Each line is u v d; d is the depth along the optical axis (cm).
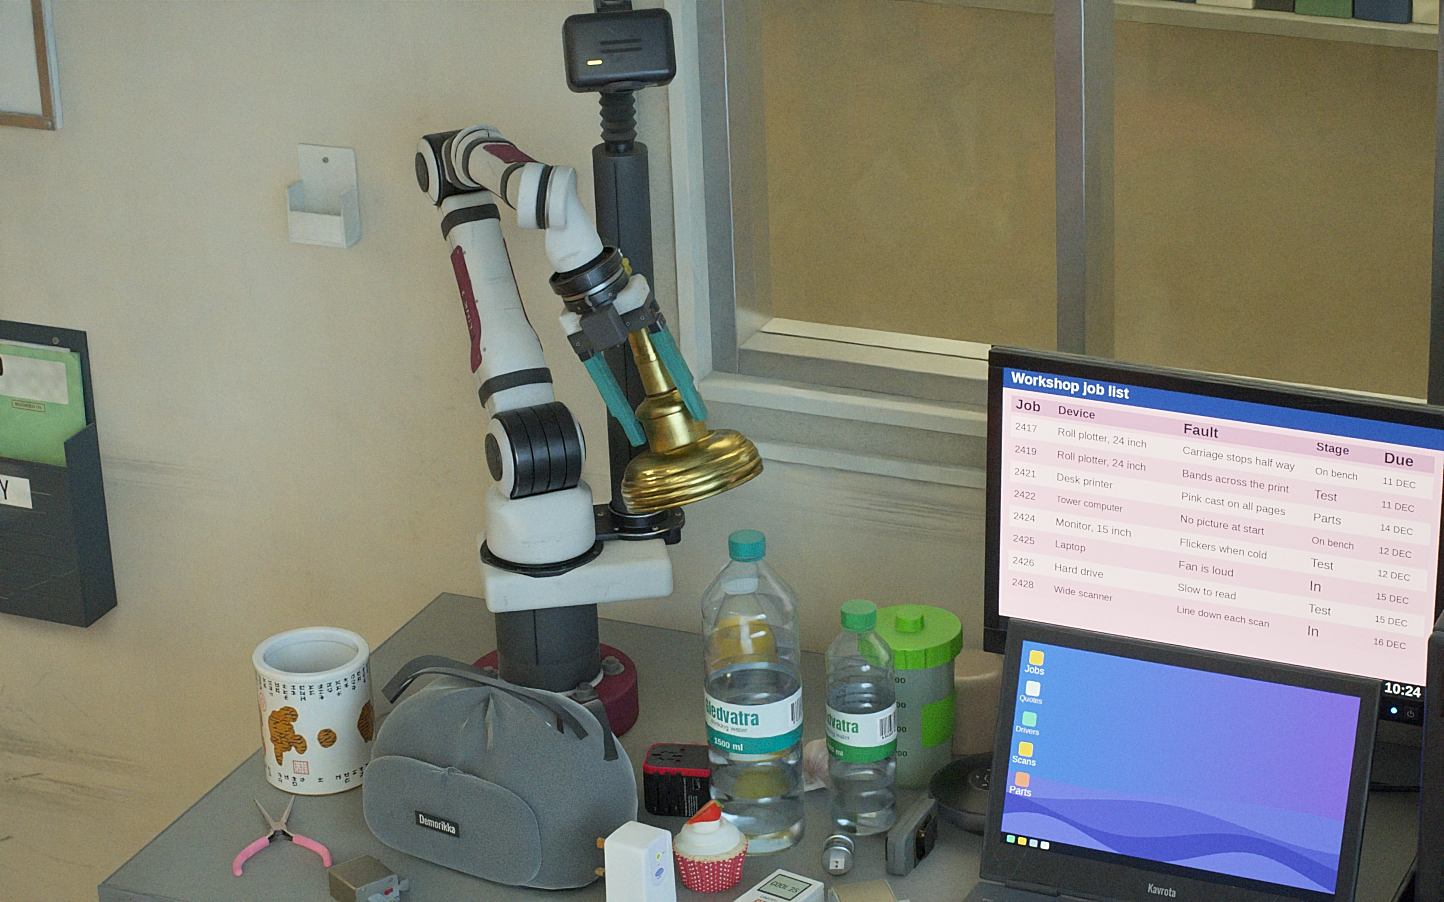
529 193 333.0
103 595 415.7
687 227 366.5
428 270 383.6
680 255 368.0
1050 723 324.6
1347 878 313.7
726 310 372.8
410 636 383.4
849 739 336.0
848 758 336.9
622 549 356.9
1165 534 329.2
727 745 333.0
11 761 435.5
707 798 343.8
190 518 409.6
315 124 382.5
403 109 377.3
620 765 330.7
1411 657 322.0
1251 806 317.0
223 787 353.9
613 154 345.8
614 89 338.1
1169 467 326.9
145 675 421.2
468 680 337.2
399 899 332.4
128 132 393.0
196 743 421.9
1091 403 328.5
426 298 385.0
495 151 345.0
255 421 400.6
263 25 380.6
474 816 329.6
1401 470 317.0
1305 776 314.7
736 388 371.3
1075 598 335.2
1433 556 318.1
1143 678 320.6
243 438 402.1
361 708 350.6
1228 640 329.6
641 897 319.7
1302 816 315.1
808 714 363.6
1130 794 321.8
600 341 336.5
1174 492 327.5
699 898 331.0
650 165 366.3
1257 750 316.5
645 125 364.8
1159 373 324.5
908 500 370.1
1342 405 317.4
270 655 354.0
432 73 374.2
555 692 358.7
